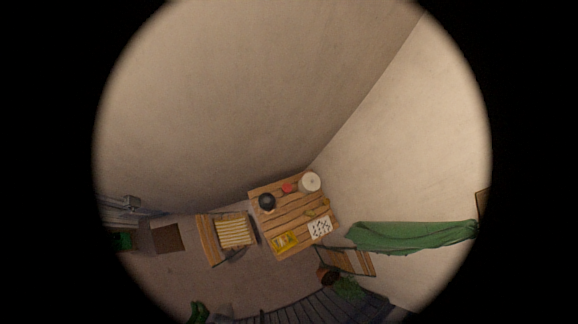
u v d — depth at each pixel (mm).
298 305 850
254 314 651
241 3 70
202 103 215
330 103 439
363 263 671
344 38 185
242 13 89
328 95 390
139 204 276
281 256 701
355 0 81
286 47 186
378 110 444
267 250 1235
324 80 316
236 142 414
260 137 457
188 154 325
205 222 657
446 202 190
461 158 133
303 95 349
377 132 488
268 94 294
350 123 629
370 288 593
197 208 951
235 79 211
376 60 270
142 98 97
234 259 1065
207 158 404
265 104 322
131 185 209
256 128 400
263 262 1140
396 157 422
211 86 194
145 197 331
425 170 291
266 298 852
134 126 117
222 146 393
